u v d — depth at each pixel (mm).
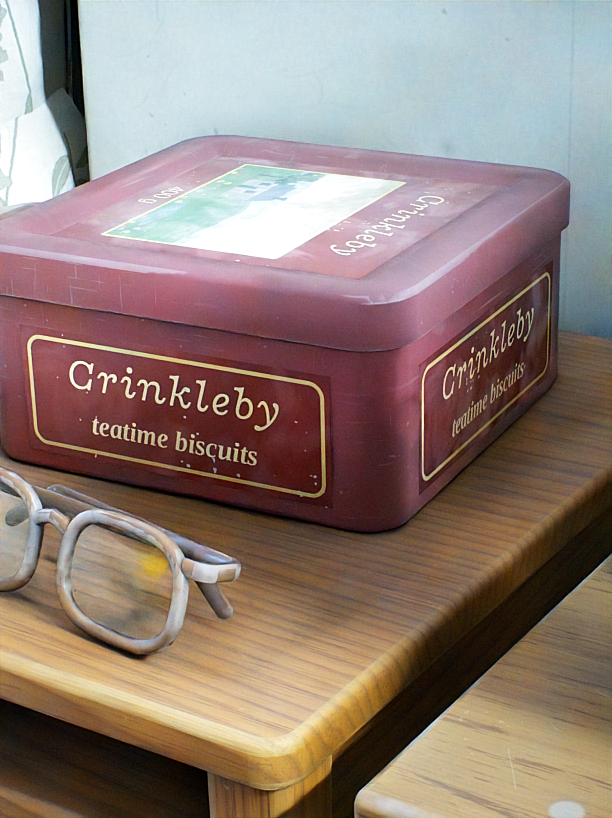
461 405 685
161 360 667
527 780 510
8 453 720
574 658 571
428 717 632
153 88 975
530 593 687
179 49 957
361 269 653
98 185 754
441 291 643
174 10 950
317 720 544
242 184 761
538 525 659
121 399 682
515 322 722
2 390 710
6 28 991
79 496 636
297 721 542
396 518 653
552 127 855
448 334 664
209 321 647
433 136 891
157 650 570
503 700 549
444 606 605
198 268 650
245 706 550
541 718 539
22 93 1011
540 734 531
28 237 689
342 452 644
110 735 564
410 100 892
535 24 843
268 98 937
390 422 638
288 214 719
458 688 649
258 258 668
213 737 540
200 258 661
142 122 986
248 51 934
